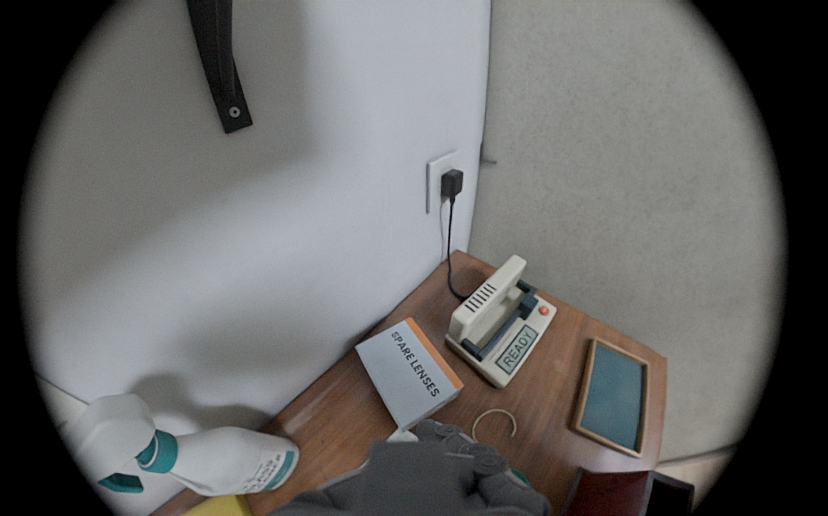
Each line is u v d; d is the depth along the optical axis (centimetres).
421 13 16.7
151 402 11.9
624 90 18.7
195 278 13.3
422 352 26.8
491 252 53.9
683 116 14.5
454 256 49.8
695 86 11.2
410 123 23.8
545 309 33.6
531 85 27.5
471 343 29.8
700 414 23.9
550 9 18.3
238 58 9.4
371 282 31.9
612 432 19.3
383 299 36.6
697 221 18.5
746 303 13.9
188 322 13.8
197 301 14.0
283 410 27.0
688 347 25.0
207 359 16.0
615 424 20.0
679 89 13.1
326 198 20.2
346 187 21.4
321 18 11.4
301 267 21.3
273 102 12.7
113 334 8.8
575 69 21.7
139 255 9.5
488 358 29.3
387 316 39.3
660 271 26.2
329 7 11.2
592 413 22.1
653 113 17.4
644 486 8.1
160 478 12.7
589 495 13.1
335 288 26.5
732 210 13.5
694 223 19.0
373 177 23.5
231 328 17.3
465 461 5.8
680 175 18.3
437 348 34.0
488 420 25.0
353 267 27.5
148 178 8.6
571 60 21.3
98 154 5.7
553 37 20.7
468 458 5.9
